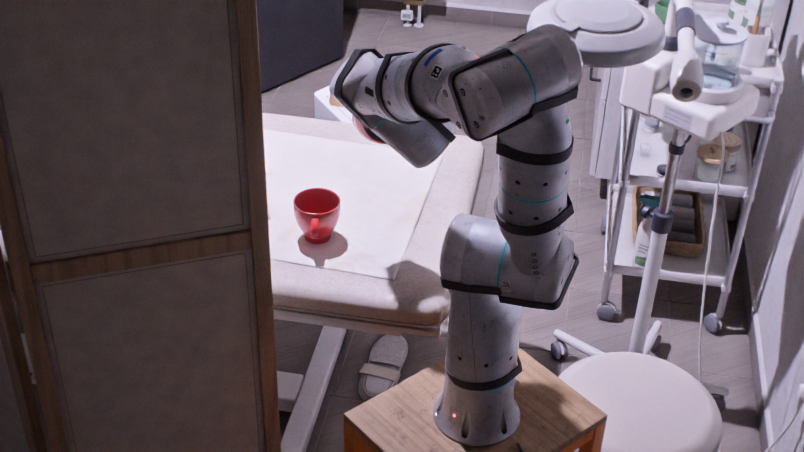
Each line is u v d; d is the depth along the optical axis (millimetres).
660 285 3414
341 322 2299
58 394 2059
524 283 1753
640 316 2821
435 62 1558
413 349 3150
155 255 1937
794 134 2998
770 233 3151
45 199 1818
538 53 1480
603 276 3443
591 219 3692
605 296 3227
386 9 4921
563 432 2006
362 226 2432
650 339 3070
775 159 3215
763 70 2862
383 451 1960
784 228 2972
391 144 1860
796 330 2687
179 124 1814
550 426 2017
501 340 1856
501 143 1572
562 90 1514
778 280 2964
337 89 1799
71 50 1686
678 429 2193
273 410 2238
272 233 2404
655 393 2272
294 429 2798
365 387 2982
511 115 1474
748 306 3288
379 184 2569
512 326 1853
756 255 3318
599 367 2334
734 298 3370
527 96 1473
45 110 1728
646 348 3034
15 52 1661
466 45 4711
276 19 4202
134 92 1757
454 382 1936
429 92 1562
